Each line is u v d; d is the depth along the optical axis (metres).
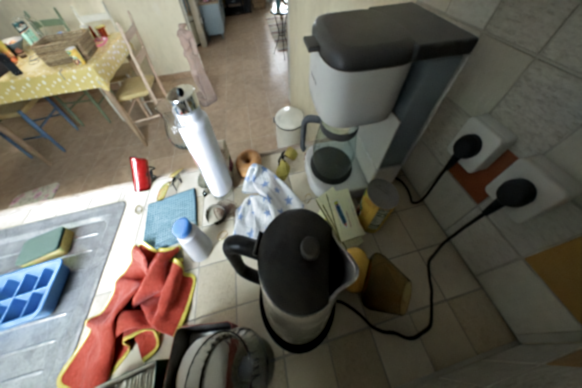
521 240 0.314
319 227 0.232
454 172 0.409
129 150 2.117
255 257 0.240
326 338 0.357
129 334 0.350
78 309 0.401
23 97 1.528
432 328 0.357
